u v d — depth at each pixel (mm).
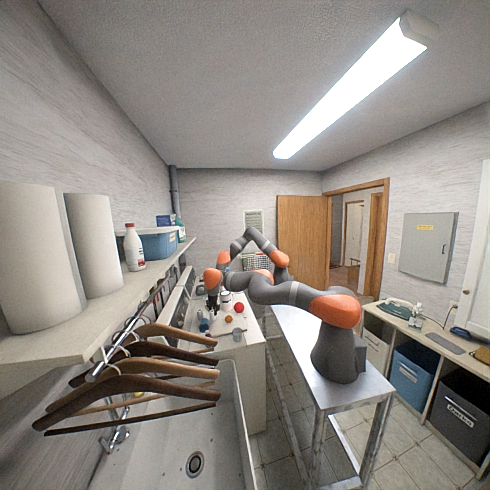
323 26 490
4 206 213
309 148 1548
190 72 656
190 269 1948
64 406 279
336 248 5335
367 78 642
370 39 527
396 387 1180
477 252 856
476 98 791
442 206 1087
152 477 542
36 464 292
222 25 482
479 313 859
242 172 2128
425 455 846
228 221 2184
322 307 648
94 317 291
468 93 760
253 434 1064
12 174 325
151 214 1227
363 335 1489
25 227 231
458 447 796
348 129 1189
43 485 293
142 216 1058
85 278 360
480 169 878
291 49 574
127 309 331
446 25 459
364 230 2863
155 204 1334
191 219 2070
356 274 3265
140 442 530
